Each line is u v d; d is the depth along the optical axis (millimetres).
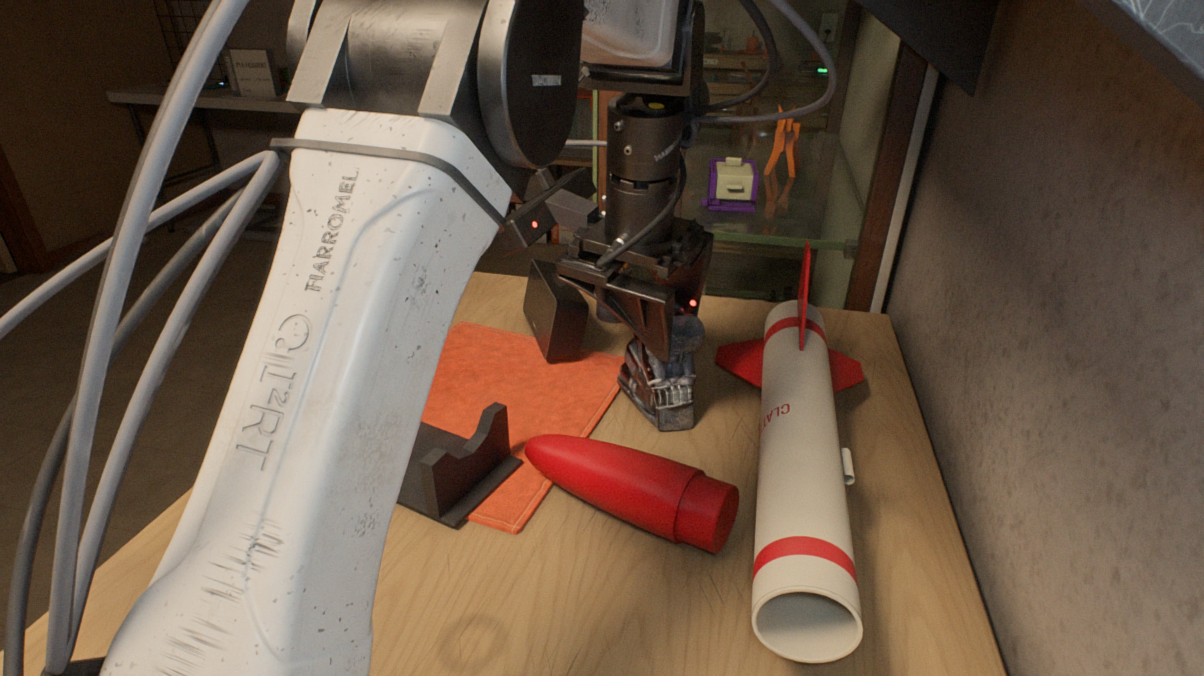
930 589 455
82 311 2827
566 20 248
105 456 1986
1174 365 300
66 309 2841
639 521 477
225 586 195
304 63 232
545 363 706
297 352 208
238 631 190
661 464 481
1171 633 281
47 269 3179
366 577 229
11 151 2977
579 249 543
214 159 3927
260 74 3156
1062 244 421
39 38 3034
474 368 695
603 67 455
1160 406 307
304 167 225
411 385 235
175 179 3828
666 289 529
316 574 204
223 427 211
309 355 206
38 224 3126
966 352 570
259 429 205
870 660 407
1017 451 448
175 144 165
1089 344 374
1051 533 390
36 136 3071
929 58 599
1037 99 488
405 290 221
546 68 240
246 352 216
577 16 256
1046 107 471
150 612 199
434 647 411
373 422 219
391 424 228
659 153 487
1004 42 573
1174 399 298
